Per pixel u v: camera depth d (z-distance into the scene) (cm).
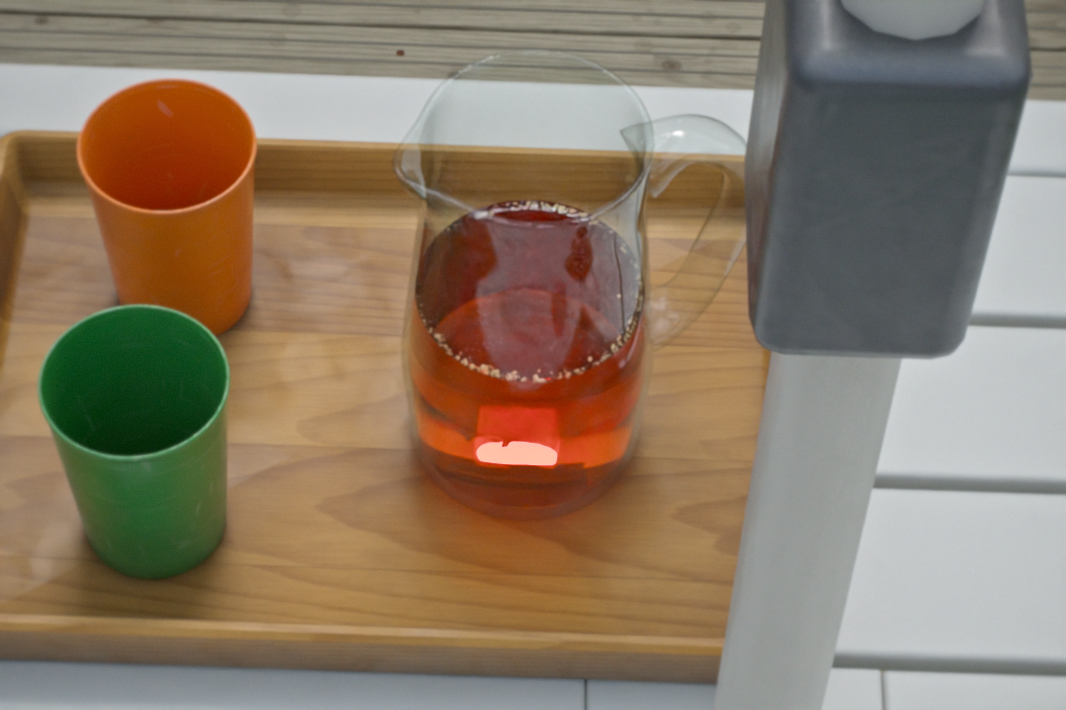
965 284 70.1
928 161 66.0
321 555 110.8
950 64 63.9
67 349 105.2
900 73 63.9
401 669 107.6
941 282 69.9
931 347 72.2
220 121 113.7
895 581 111.5
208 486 106.0
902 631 110.1
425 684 108.1
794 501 80.7
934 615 110.6
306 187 121.8
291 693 107.7
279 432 114.4
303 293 118.9
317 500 112.4
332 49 225.8
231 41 226.1
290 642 105.6
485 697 107.8
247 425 114.5
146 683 107.8
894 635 110.0
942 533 113.0
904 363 118.2
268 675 108.1
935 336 71.8
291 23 228.3
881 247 68.8
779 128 66.4
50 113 125.6
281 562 110.5
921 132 65.2
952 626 110.3
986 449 115.6
